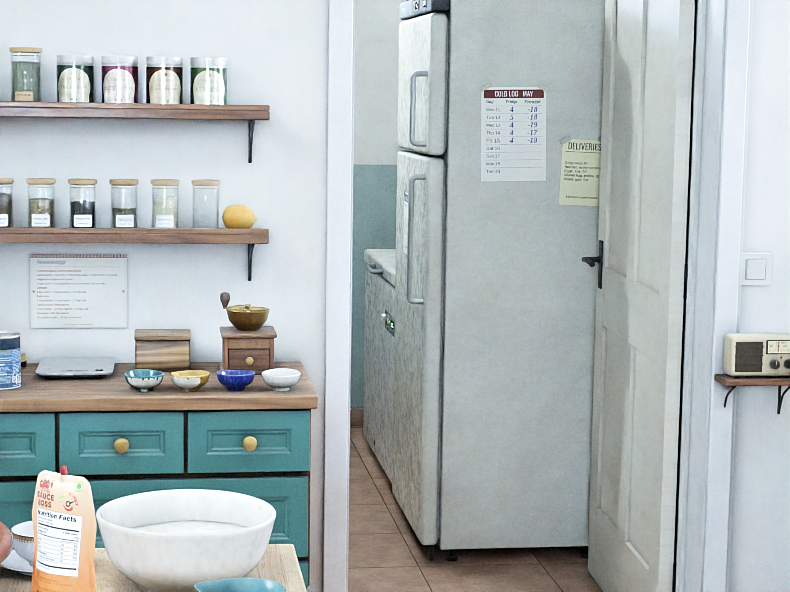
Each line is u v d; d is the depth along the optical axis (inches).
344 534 157.10
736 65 156.61
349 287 154.23
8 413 134.82
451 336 205.95
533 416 208.74
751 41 157.09
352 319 293.09
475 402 207.45
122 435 136.47
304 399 137.43
